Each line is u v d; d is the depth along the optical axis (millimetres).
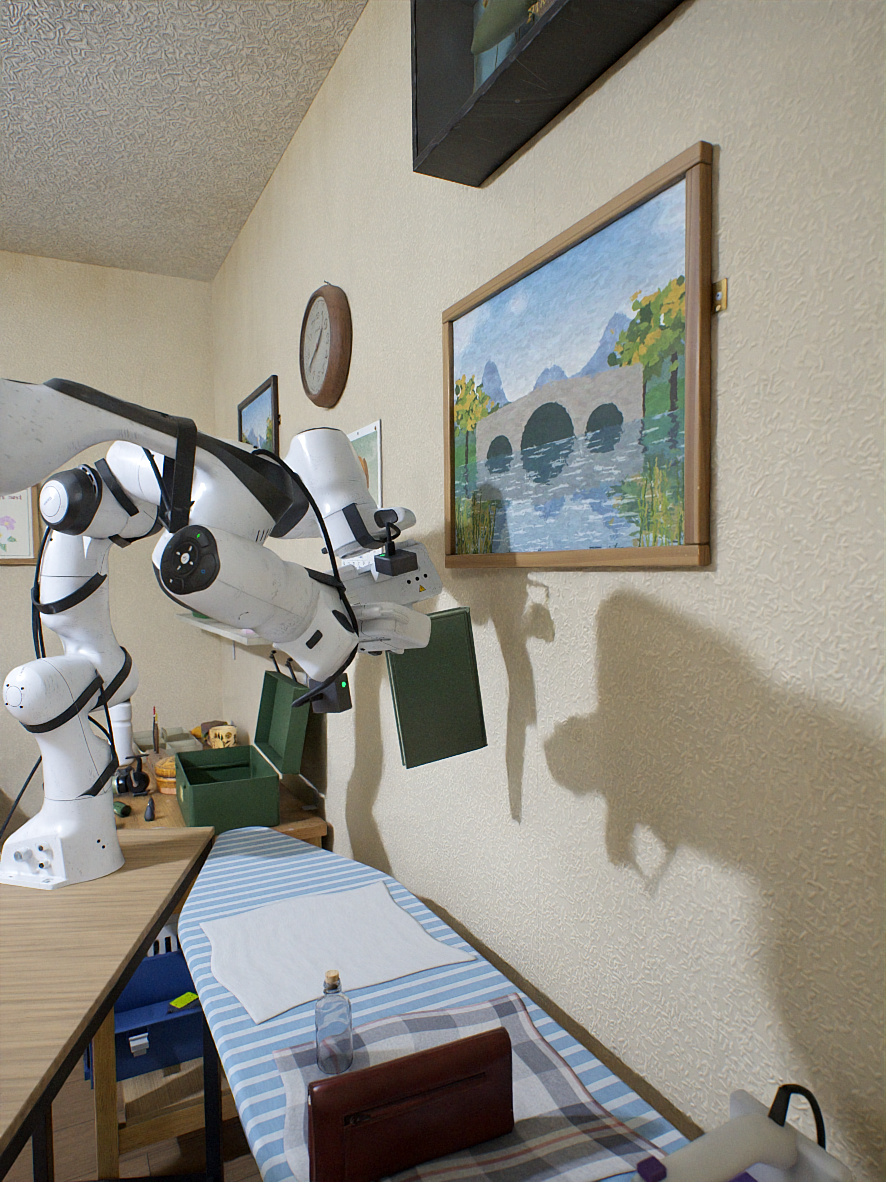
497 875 1178
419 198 1341
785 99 682
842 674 651
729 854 768
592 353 921
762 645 724
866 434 625
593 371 920
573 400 957
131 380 2870
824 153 650
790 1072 711
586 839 975
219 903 1241
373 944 1099
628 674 894
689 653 807
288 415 2107
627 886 908
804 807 689
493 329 1121
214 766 2112
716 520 768
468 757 1248
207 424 3003
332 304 1653
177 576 715
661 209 811
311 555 1963
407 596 1075
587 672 962
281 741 2042
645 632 866
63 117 1891
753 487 727
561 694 1013
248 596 732
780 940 716
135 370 2875
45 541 1295
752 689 736
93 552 1312
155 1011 2094
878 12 605
